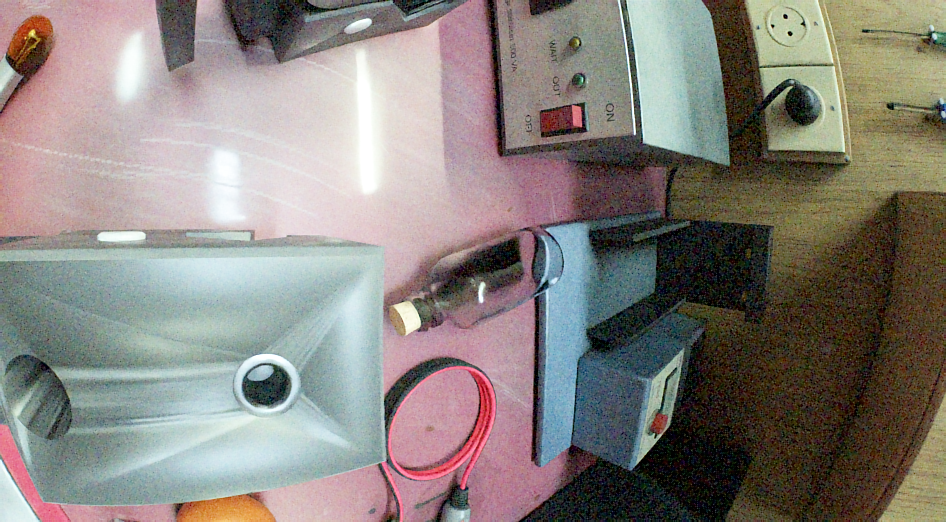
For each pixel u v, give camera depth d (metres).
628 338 0.258
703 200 0.365
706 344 0.380
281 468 0.059
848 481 0.162
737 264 0.294
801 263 0.283
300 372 0.061
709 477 0.289
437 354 0.207
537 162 0.245
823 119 0.219
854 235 0.231
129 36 0.088
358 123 0.163
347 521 0.175
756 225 0.275
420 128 0.185
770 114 0.261
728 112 0.322
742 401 0.342
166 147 0.110
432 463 0.212
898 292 0.170
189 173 0.118
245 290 0.054
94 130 0.087
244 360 0.054
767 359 0.318
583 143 0.173
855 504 0.122
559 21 0.167
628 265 0.320
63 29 0.063
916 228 0.136
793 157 0.257
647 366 0.253
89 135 0.086
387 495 0.192
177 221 0.117
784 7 0.214
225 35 0.116
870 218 0.213
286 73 0.138
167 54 0.074
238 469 0.053
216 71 0.118
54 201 0.078
